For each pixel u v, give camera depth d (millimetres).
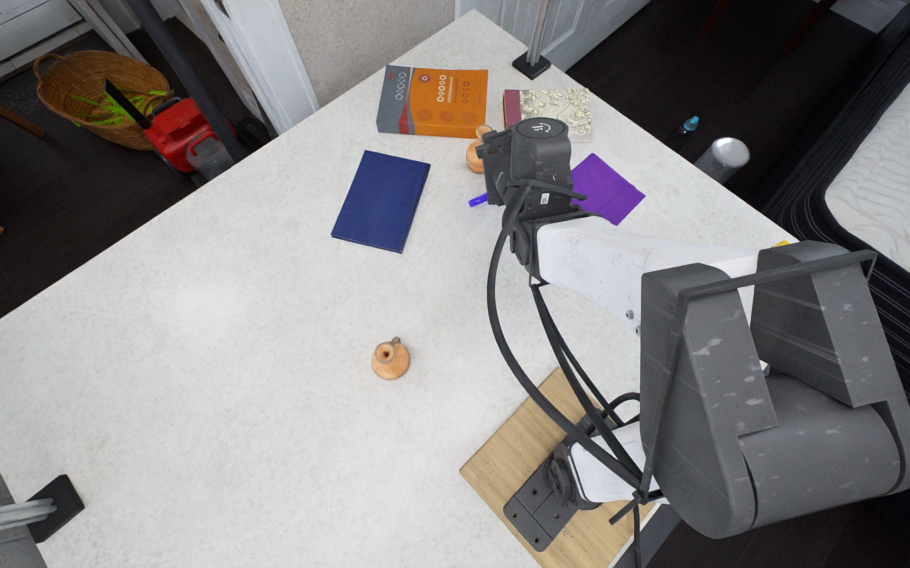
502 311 615
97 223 1531
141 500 519
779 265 178
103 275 632
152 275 632
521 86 780
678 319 159
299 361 585
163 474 530
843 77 1830
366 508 518
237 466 534
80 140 1671
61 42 1875
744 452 156
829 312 163
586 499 363
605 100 1771
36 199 1567
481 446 542
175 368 580
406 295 623
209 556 498
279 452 541
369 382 575
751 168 1645
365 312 613
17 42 1803
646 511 506
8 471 530
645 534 512
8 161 1631
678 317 159
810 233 770
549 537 487
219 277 632
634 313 226
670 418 180
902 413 159
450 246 654
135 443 544
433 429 553
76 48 1861
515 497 502
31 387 569
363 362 585
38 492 511
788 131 1715
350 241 653
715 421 154
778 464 154
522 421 544
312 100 863
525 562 498
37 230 1518
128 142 1596
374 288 627
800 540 1170
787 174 1206
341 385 573
